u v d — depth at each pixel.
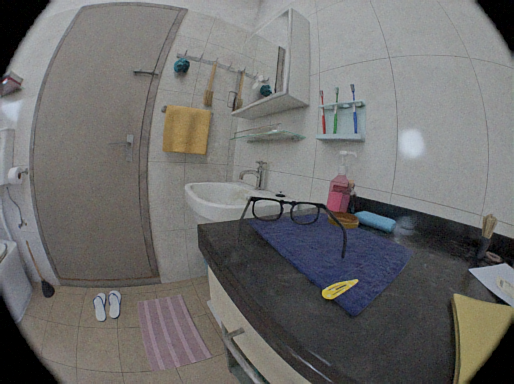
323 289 0.131
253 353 0.161
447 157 0.220
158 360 0.342
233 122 1.064
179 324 0.621
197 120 0.847
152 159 0.795
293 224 0.303
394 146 0.350
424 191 0.283
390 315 0.082
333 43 0.449
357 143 0.447
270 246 0.219
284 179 0.725
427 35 0.149
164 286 0.895
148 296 0.747
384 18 0.240
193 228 1.028
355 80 0.417
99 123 0.532
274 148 0.777
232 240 0.225
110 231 0.662
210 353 0.487
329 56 0.479
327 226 0.303
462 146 0.177
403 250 0.190
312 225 0.305
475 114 0.119
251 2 0.839
